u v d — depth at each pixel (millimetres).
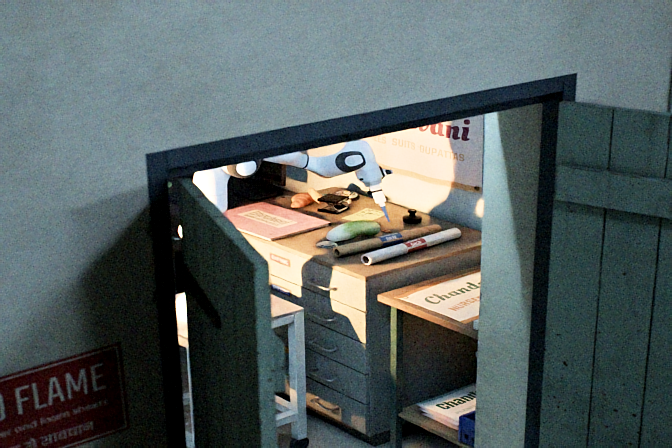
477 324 4100
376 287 4461
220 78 2045
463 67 2354
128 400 2141
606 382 2672
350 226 4755
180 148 2042
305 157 4510
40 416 2044
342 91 2202
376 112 2263
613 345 2631
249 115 2101
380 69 2237
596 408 2709
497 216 2827
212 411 2048
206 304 1952
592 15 2516
